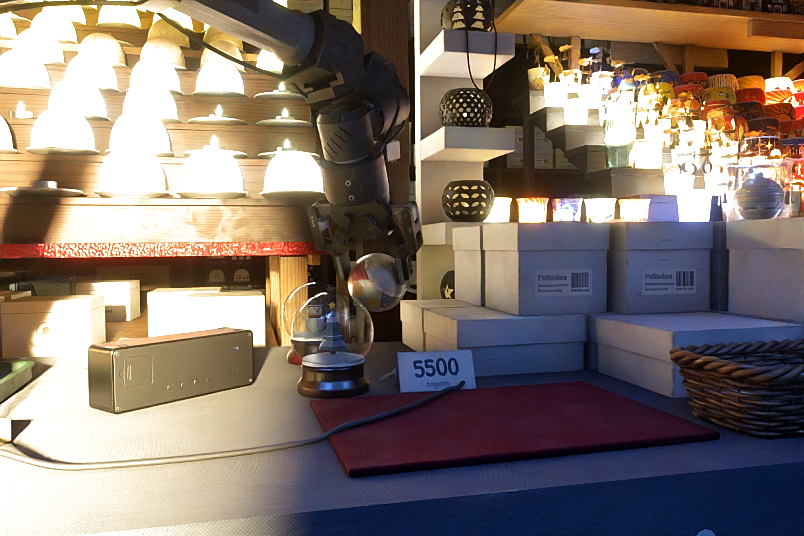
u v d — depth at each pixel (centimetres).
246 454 44.5
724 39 226.6
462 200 108.0
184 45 162.3
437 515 36.9
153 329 125.0
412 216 76.3
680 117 193.4
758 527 41.9
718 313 74.3
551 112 194.9
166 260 313.8
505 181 352.5
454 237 94.5
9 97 130.5
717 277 76.9
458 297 93.9
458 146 104.5
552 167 333.1
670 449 45.3
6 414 56.5
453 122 108.8
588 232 74.4
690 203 142.8
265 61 154.7
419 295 120.8
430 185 119.2
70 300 107.8
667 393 60.8
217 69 140.7
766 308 69.6
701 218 142.5
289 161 110.4
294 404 59.1
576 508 38.9
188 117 138.5
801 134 188.0
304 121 133.4
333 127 71.6
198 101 138.9
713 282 77.6
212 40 162.6
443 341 75.5
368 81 73.4
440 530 37.0
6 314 105.5
